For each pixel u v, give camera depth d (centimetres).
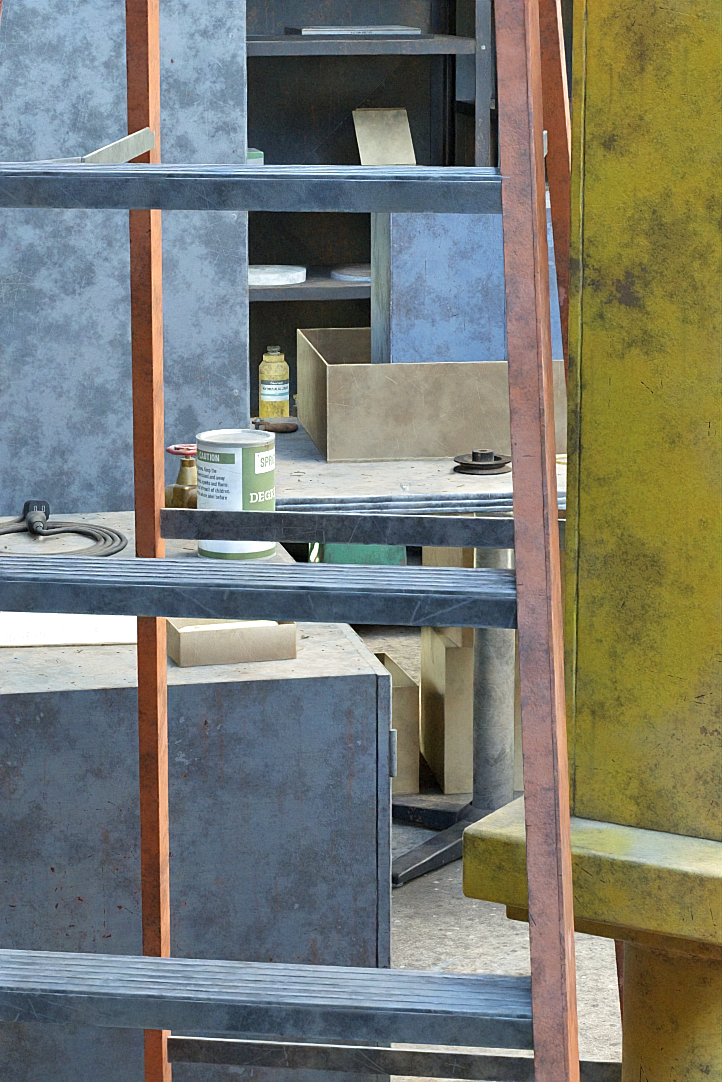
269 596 205.9
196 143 435.4
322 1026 204.2
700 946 220.1
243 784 339.7
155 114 269.5
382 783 343.6
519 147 204.5
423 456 492.8
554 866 201.7
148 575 208.0
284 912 344.3
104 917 339.6
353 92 685.4
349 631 362.1
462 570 209.7
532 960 201.7
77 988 206.6
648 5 211.0
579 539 222.3
